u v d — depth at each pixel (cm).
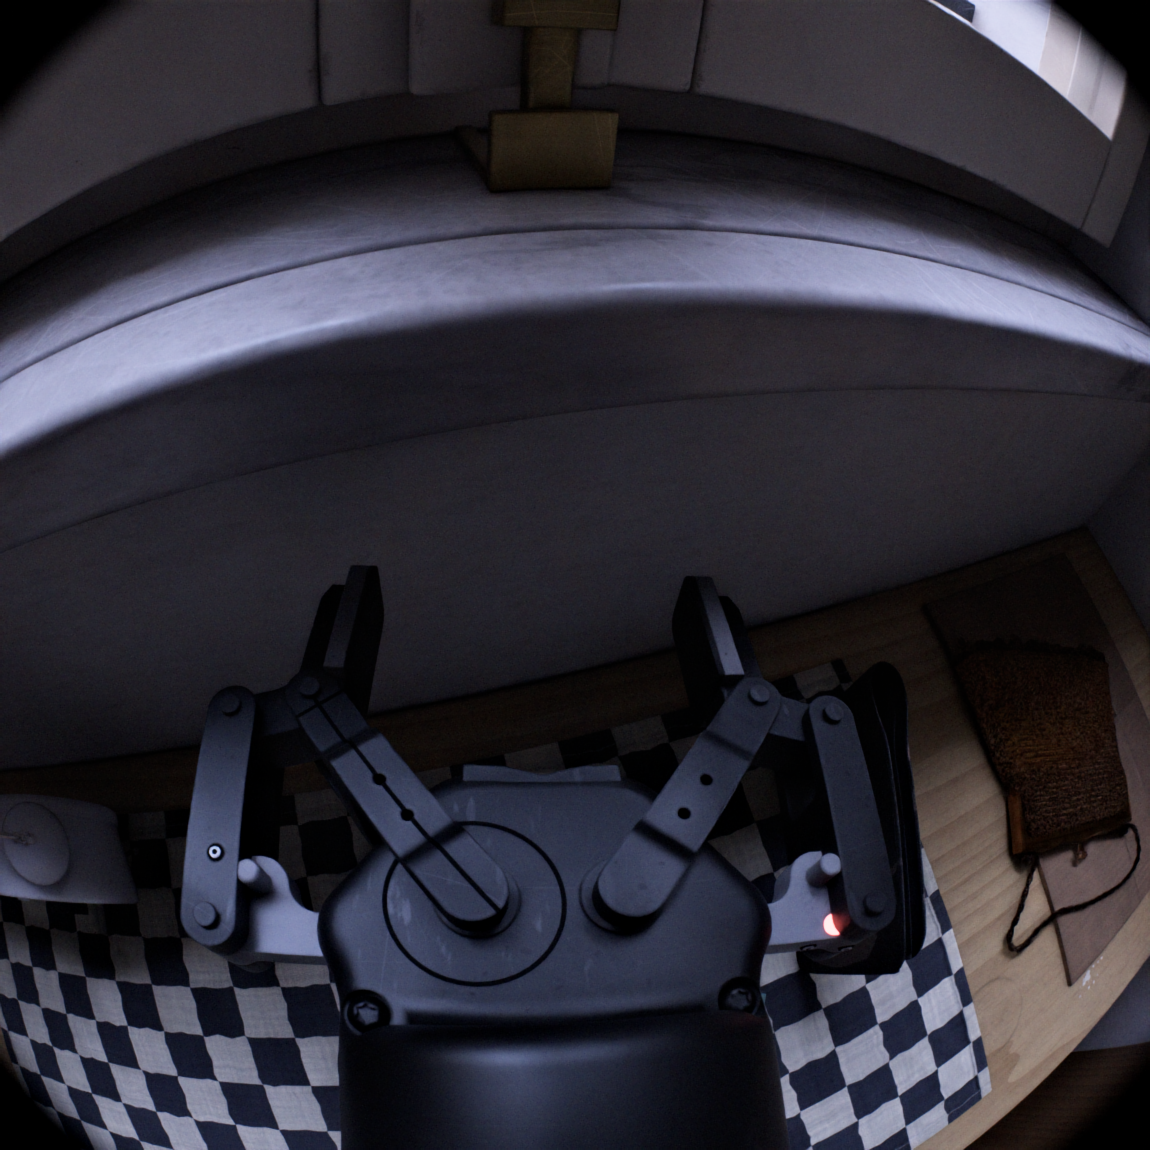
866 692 20.9
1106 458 31.5
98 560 14.4
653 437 18.2
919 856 17.0
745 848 26.1
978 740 29.8
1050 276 17.7
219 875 8.4
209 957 20.1
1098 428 26.9
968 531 32.8
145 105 8.1
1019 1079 16.6
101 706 20.9
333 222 11.3
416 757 27.6
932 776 28.5
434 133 16.0
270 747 11.7
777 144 19.0
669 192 13.4
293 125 13.7
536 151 11.7
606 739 28.8
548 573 22.9
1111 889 22.8
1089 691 30.5
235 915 7.9
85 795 23.2
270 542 16.8
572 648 28.9
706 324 10.7
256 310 9.0
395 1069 5.4
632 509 21.0
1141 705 31.1
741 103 17.1
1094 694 30.4
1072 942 21.3
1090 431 26.9
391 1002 7.5
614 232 11.3
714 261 10.9
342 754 10.3
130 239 12.0
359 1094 5.4
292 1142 15.0
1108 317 17.7
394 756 10.5
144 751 25.6
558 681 30.5
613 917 8.8
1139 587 36.8
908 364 13.0
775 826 26.7
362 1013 7.4
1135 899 22.0
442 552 19.9
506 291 9.5
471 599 22.8
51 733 21.3
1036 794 26.2
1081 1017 18.1
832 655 32.5
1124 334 16.6
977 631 33.8
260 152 14.1
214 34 7.4
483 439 16.3
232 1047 17.5
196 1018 17.9
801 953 22.4
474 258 10.2
